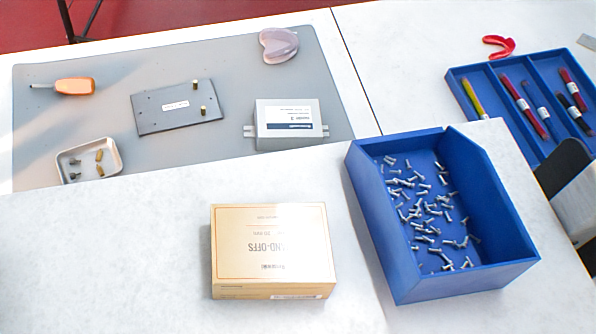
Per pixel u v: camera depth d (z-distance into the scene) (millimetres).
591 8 1187
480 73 1105
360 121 1063
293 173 620
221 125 1069
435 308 538
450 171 604
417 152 623
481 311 535
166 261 574
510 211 510
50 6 2528
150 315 546
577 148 601
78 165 1032
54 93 1126
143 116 1079
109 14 2487
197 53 1165
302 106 1028
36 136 1074
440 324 530
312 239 532
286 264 520
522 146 1016
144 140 1059
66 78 1106
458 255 560
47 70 1158
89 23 2277
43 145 1063
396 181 599
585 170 537
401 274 515
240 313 543
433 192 597
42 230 597
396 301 536
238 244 532
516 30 1164
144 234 590
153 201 610
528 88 1072
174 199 610
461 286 516
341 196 603
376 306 541
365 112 1073
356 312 539
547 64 1110
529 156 1005
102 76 1144
